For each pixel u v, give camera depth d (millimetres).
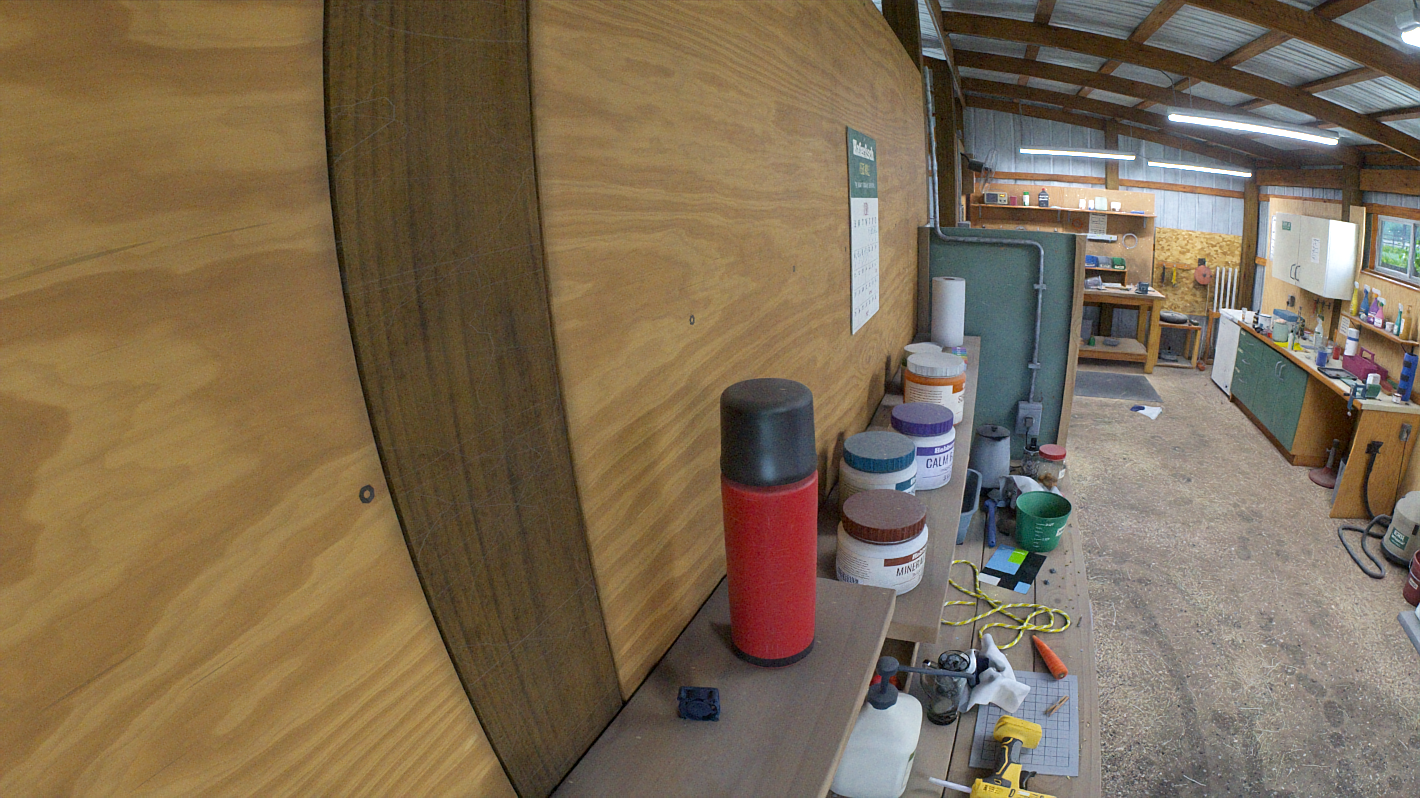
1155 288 6051
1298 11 1386
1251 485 3266
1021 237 1957
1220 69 2494
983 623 1357
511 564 348
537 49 323
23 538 104
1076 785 843
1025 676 1153
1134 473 3699
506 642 343
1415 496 1970
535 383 361
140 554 148
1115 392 5246
